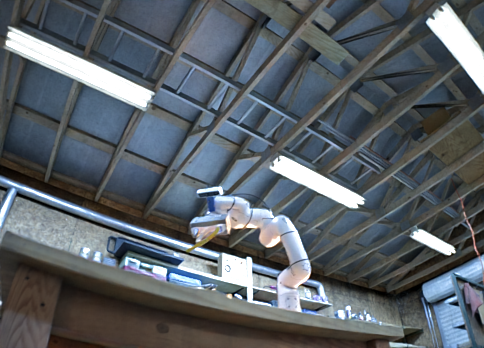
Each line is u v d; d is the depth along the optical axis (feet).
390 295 19.866
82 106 10.454
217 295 2.340
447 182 14.845
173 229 13.429
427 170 13.972
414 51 9.809
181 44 7.409
